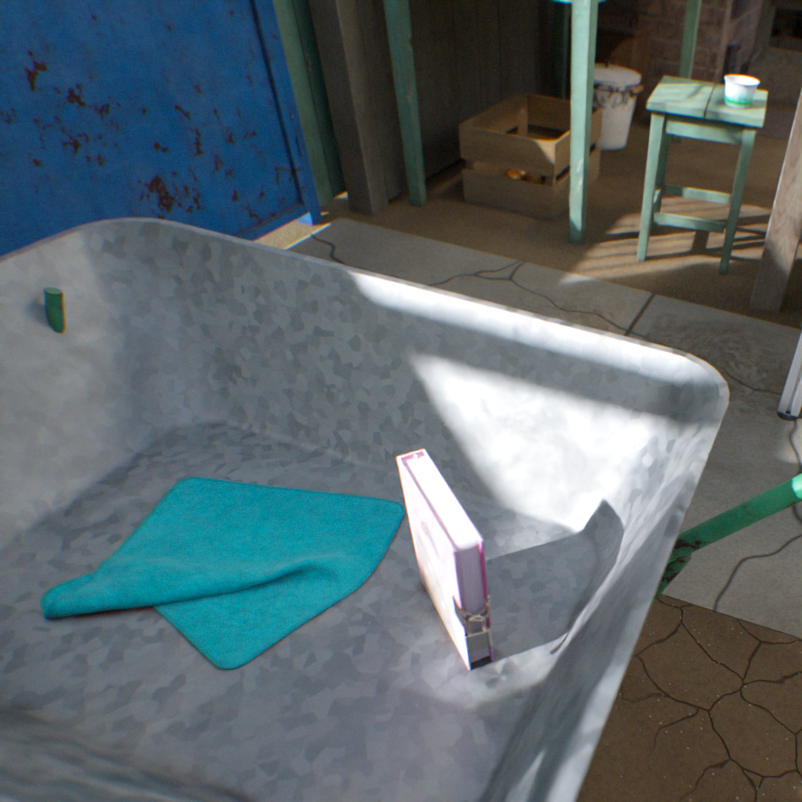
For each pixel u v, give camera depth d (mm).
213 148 1667
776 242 1817
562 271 2007
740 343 1804
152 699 624
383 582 744
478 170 2319
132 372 848
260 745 603
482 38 2457
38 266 759
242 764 590
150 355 862
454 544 556
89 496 792
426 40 2158
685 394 724
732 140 1839
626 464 776
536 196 2218
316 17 1804
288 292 817
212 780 577
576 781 385
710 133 1837
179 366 880
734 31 3239
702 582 1198
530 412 791
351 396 846
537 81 2959
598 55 2962
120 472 825
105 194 1452
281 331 838
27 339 750
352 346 820
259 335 849
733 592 1188
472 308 764
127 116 1449
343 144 2024
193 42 1540
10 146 1263
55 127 1325
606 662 454
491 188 2243
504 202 2263
